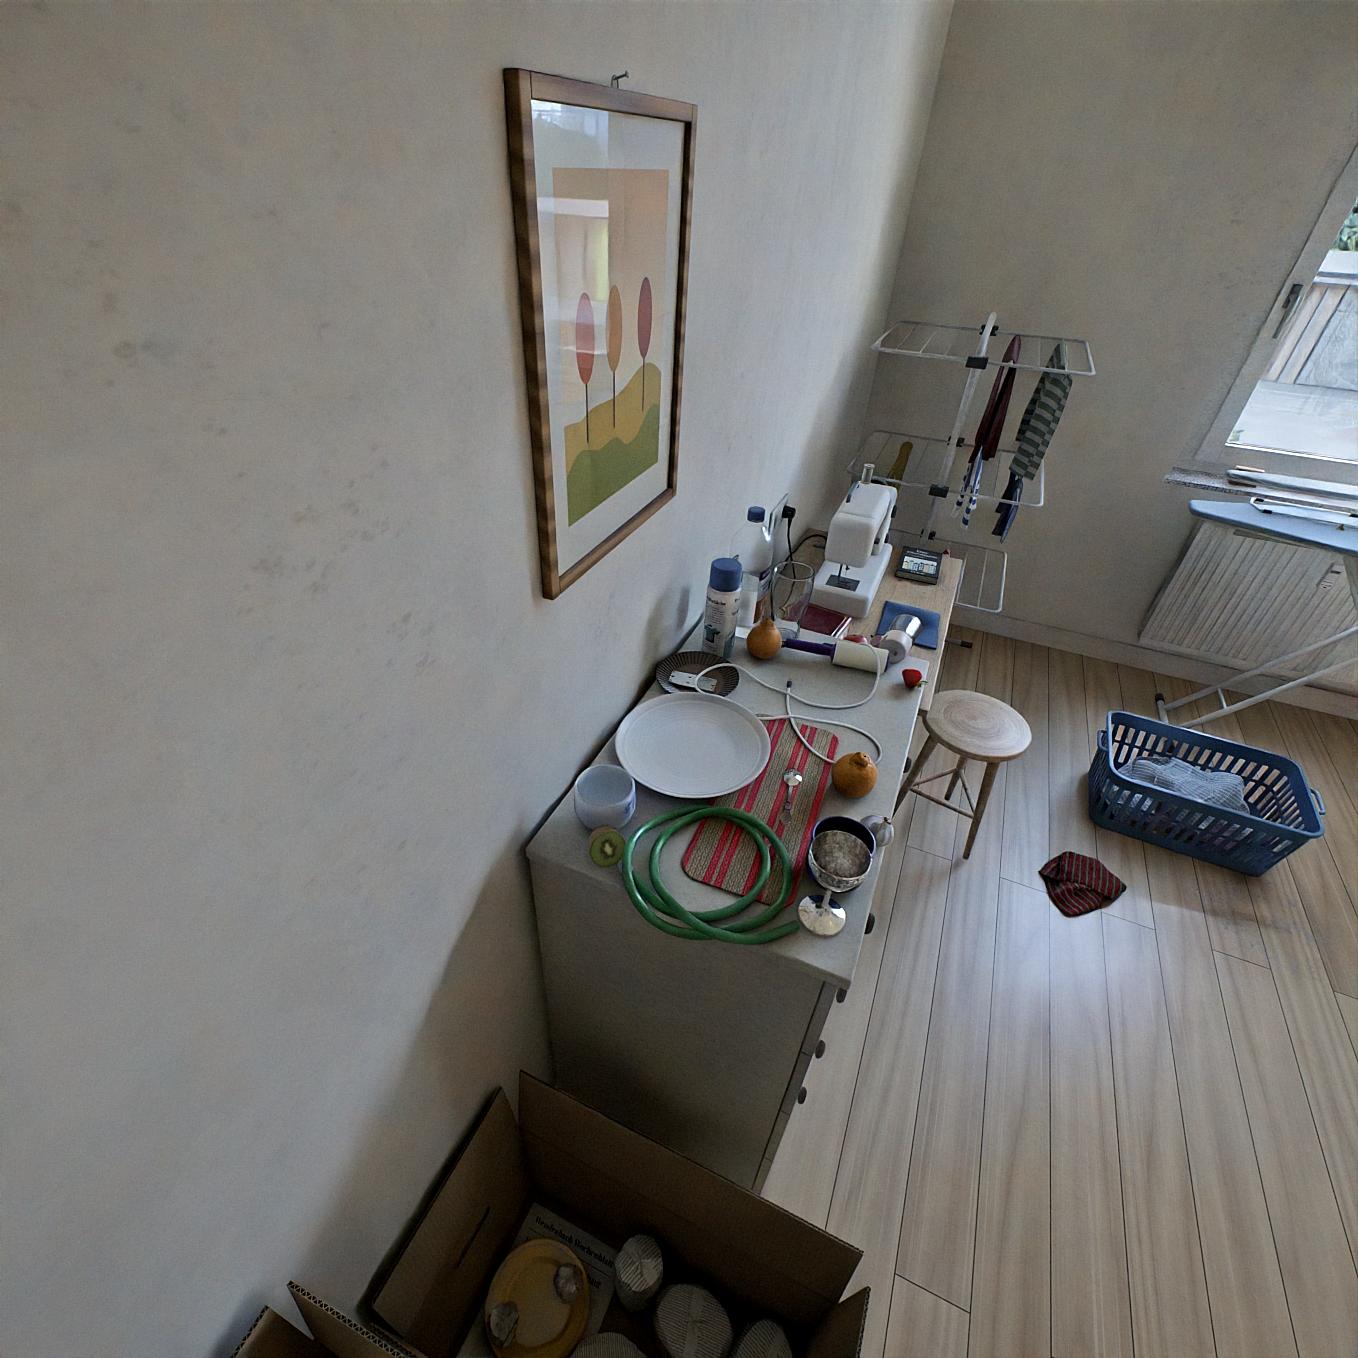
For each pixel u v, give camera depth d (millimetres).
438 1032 948
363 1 444
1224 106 2113
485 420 673
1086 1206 1479
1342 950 1999
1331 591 2585
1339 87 2002
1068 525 2930
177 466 420
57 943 434
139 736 445
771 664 1385
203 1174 610
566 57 633
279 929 611
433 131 522
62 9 316
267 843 570
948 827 2322
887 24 1587
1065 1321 1329
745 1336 1212
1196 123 2156
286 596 518
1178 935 2020
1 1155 440
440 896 850
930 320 2732
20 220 323
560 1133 1212
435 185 538
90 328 360
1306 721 2852
